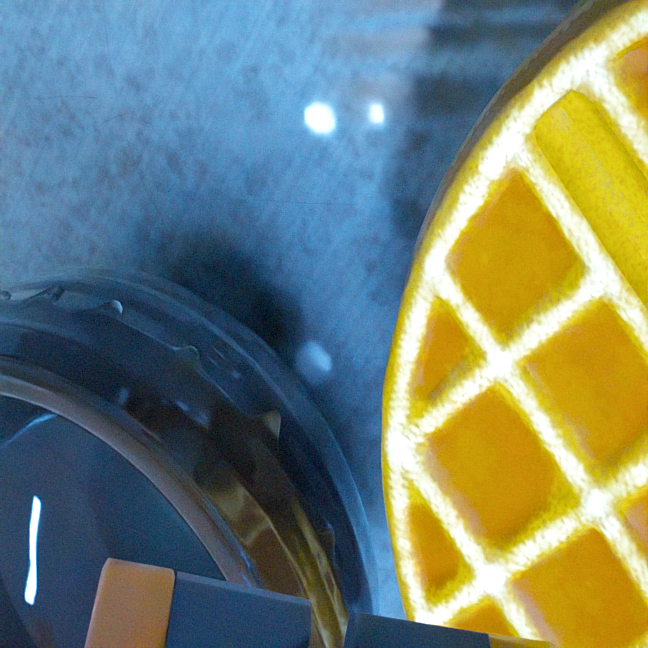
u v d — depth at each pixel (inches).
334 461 11.60
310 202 12.33
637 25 9.04
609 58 9.18
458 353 10.38
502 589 10.81
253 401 11.11
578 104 9.50
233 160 12.51
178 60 12.40
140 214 13.09
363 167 12.01
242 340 11.58
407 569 11.11
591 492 10.24
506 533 10.70
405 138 11.77
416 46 11.47
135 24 12.46
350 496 11.65
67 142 13.16
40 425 13.42
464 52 11.33
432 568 11.08
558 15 10.93
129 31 12.51
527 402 10.21
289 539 10.60
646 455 9.98
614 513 10.24
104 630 3.73
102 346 10.72
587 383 10.06
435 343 10.44
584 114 9.51
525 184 9.75
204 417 10.60
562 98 9.49
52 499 13.74
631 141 9.31
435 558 11.04
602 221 9.66
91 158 13.11
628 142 9.32
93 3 12.56
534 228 9.83
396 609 13.37
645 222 9.63
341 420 12.93
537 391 10.20
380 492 13.02
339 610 10.93
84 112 12.97
